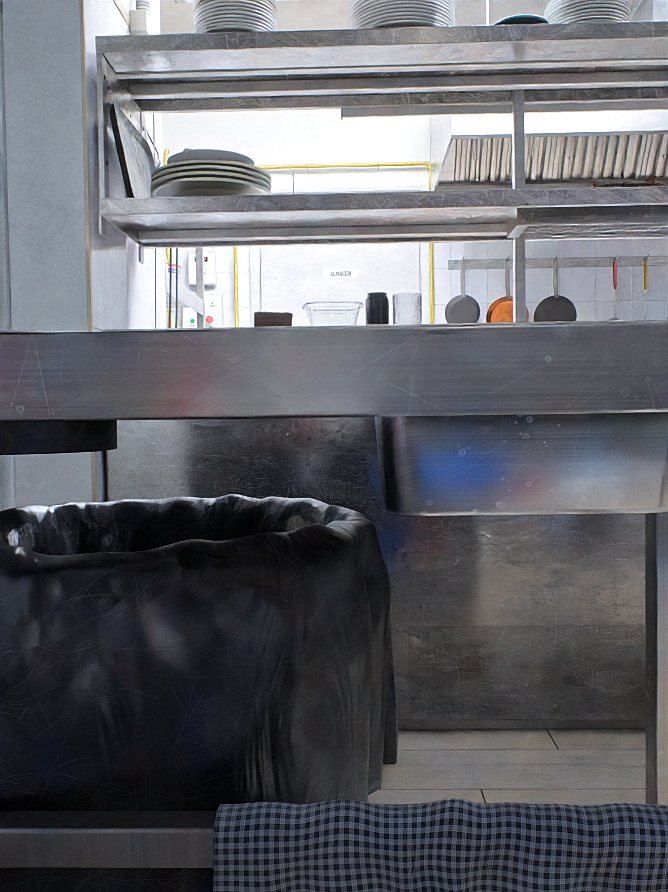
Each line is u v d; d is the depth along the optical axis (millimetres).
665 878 578
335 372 541
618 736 1966
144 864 594
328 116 4547
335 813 595
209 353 542
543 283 4550
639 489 714
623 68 2159
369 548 871
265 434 1979
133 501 1127
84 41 1906
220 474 1986
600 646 1976
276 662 684
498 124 3503
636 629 1973
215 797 652
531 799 1651
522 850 580
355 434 1973
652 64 2063
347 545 787
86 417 546
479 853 583
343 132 4548
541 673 1983
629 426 708
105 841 594
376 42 1923
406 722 2026
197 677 653
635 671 1976
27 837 595
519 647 1982
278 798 688
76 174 1918
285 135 4557
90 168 1943
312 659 714
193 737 648
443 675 1989
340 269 4578
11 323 1935
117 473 1992
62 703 648
